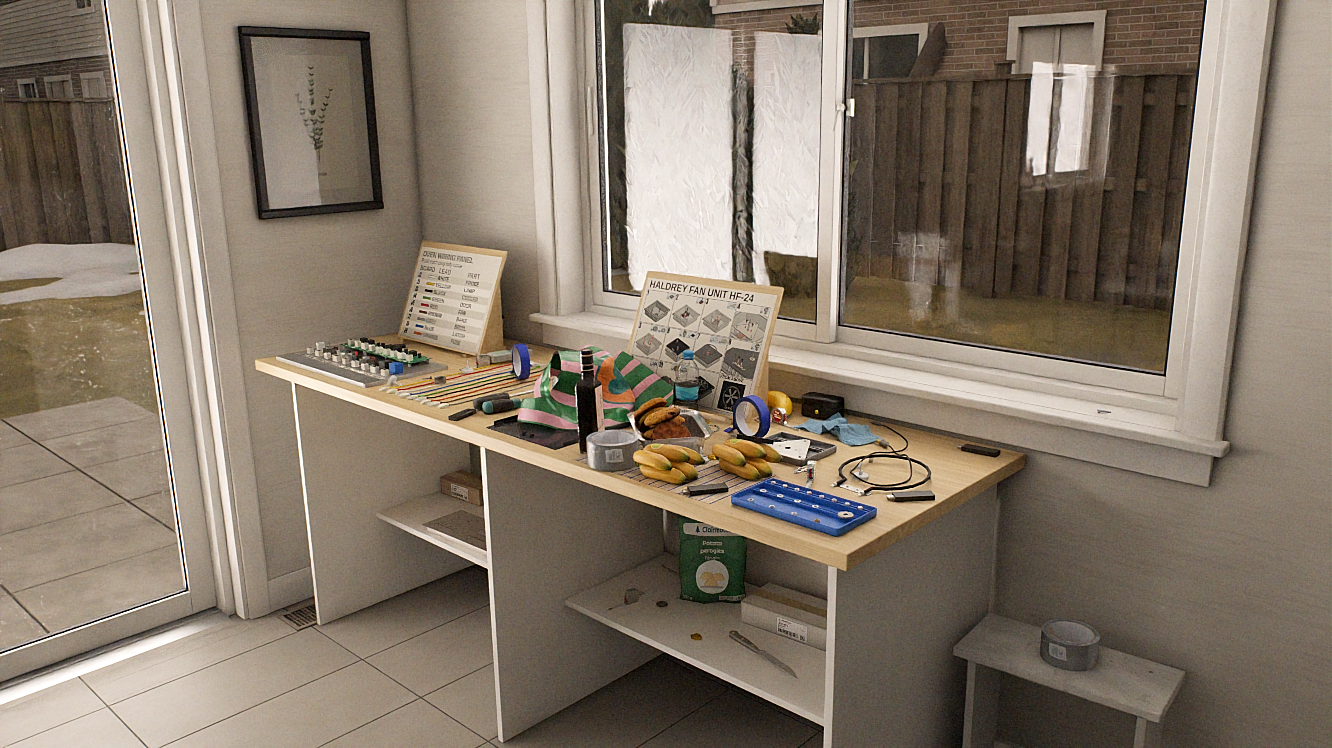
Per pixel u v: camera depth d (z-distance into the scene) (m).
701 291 2.552
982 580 2.247
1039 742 2.289
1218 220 1.827
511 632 2.610
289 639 3.187
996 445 2.223
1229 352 1.856
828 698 1.856
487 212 3.293
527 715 2.700
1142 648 2.086
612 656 2.909
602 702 2.824
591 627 2.826
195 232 3.004
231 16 2.979
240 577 3.279
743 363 2.426
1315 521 1.824
